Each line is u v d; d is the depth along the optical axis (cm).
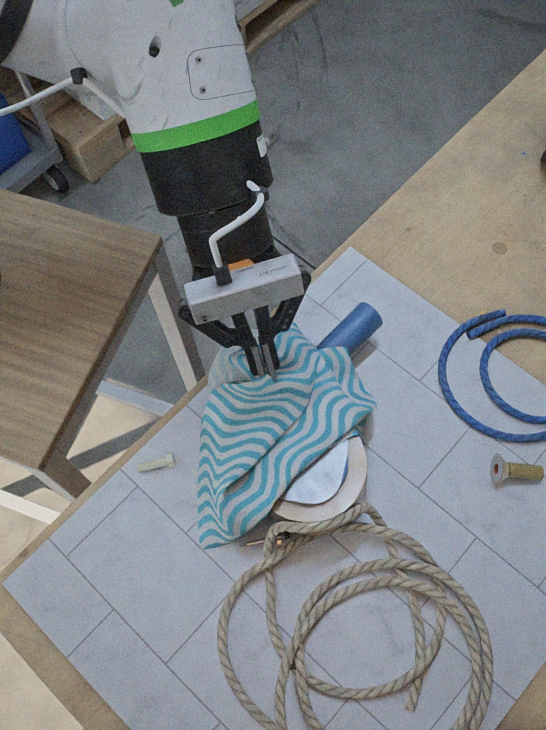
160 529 68.8
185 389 169.5
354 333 72.5
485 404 73.6
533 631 63.8
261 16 223.1
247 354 63.2
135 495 70.4
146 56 47.4
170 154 51.0
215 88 49.0
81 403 82.0
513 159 88.1
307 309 79.2
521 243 82.6
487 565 66.5
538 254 81.9
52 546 68.4
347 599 65.5
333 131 203.9
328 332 77.8
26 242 89.3
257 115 52.9
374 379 75.2
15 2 50.8
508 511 68.7
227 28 48.8
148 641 64.4
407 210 85.2
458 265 81.5
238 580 65.2
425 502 69.3
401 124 204.3
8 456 76.9
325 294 80.0
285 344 70.5
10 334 83.5
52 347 82.6
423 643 62.8
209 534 67.8
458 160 88.3
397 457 71.3
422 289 80.3
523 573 66.1
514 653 63.0
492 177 87.0
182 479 71.0
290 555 67.4
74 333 83.4
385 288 80.1
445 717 60.9
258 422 66.0
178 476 71.1
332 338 72.3
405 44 218.8
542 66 95.3
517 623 64.1
